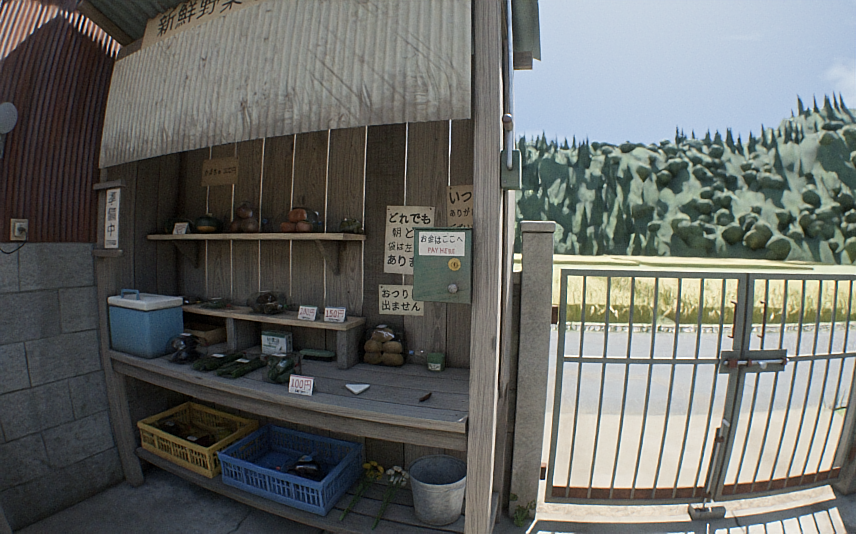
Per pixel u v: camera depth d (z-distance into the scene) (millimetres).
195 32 1209
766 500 1400
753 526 1245
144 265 1699
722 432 1408
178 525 1283
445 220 1569
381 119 1042
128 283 1602
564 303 1563
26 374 1058
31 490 939
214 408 1879
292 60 1106
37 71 1024
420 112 1017
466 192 1547
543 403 1544
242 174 1793
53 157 1199
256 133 1144
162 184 1789
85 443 1303
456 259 1030
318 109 1092
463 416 1093
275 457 1656
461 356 1566
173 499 1453
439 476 1443
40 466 1028
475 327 1048
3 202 972
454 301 1035
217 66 1178
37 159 1119
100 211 1421
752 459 1814
